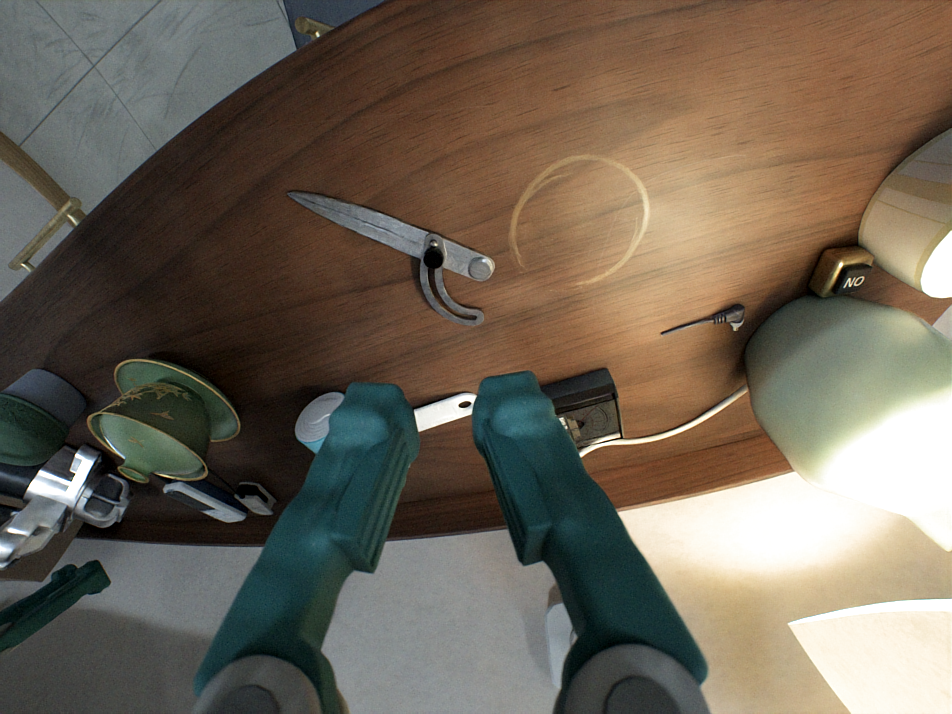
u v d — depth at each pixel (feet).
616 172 0.532
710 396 0.967
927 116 0.424
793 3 0.345
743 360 0.832
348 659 1.120
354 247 0.629
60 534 1.597
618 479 1.246
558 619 0.968
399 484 0.254
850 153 0.472
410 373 0.881
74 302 0.692
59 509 1.103
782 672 0.700
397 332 0.782
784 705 0.656
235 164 0.510
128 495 1.371
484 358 0.843
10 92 2.313
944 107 0.416
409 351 0.825
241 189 0.541
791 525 0.942
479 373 0.882
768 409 0.679
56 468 1.135
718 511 1.074
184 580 1.614
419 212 0.584
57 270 0.624
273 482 1.384
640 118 0.471
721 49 0.393
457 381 0.904
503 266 0.662
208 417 0.864
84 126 2.540
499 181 0.547
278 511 1.646
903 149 0.458
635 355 0.839
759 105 0.440
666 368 0.875
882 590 0.724
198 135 0.470
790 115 0.444
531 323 0.765
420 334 0.786
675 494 1.129
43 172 2.762
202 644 1.302
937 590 0.687
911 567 0.730
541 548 0.197
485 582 1.192
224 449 1.189
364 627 1.197
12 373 0.895
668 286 0.692
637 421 1.051
